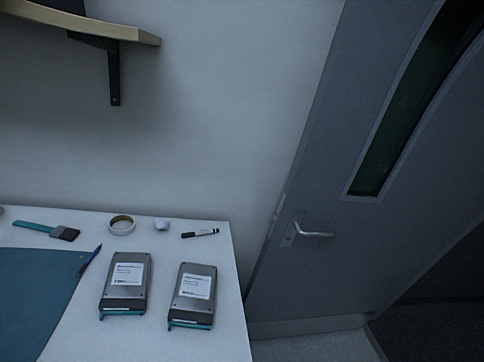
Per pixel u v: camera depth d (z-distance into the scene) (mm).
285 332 1307
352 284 1080
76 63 543
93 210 810
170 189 804
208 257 720
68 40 514
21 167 677
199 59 584
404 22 459
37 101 579
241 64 605
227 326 534
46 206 772
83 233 691
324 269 956
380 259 989
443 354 1431
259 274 907
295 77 642
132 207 826
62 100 587
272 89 655
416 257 1037
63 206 782
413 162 690
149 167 746
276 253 844
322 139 603
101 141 672
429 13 456
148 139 692
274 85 649
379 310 1351
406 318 1616
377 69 510
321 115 564
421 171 717
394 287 1190
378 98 553
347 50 479
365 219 811
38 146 648
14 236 622
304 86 660
